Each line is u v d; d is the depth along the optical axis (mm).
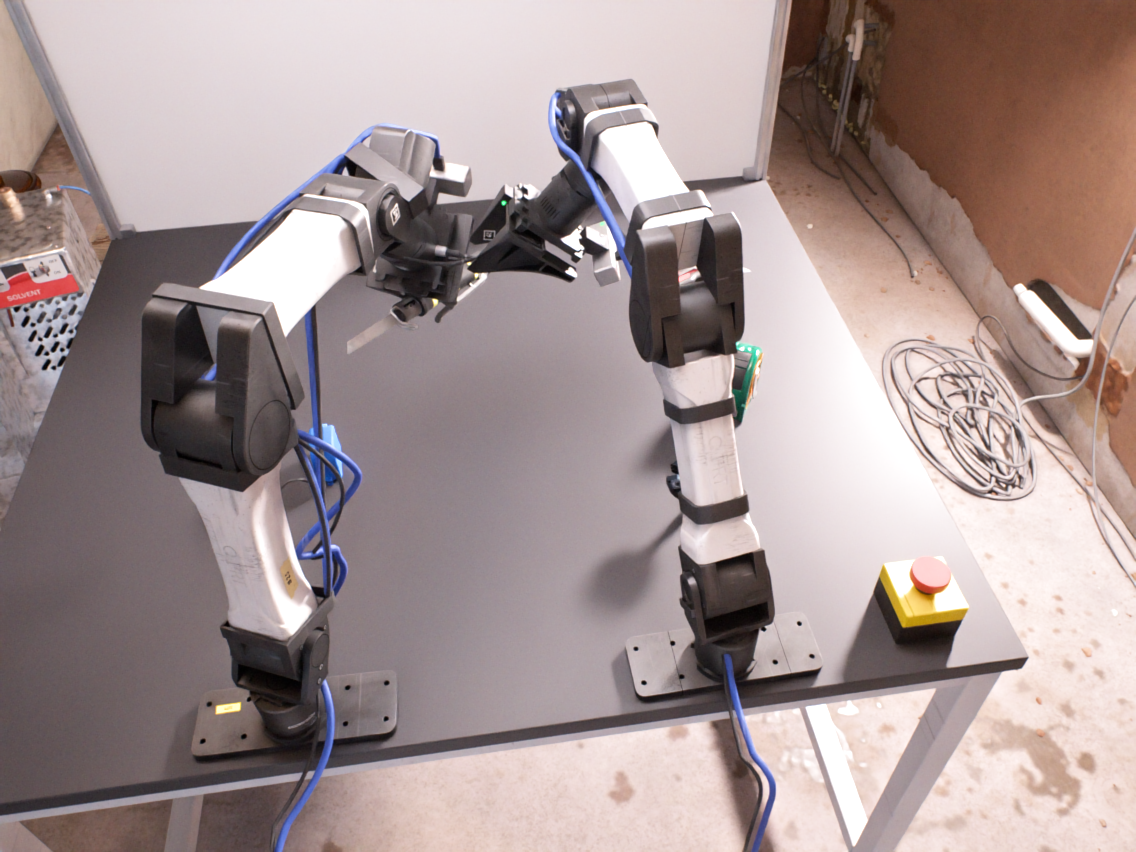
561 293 1427
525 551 1077
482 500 1134
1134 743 1785
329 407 1256
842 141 3466
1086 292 2211
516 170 1592
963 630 992
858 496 1127
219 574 1062
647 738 1811
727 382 836
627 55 1476
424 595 1037
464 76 1462
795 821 1692
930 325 2691
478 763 1782
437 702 944
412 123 1505
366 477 1164
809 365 1298
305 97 1450
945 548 1069
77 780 893
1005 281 2558
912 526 1093
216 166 1510
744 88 1545
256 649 840
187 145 1478
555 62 1467
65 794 884
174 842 1474
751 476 1153
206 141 1477
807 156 3392
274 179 1540
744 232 1536
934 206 2917
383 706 931
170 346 663
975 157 2641
